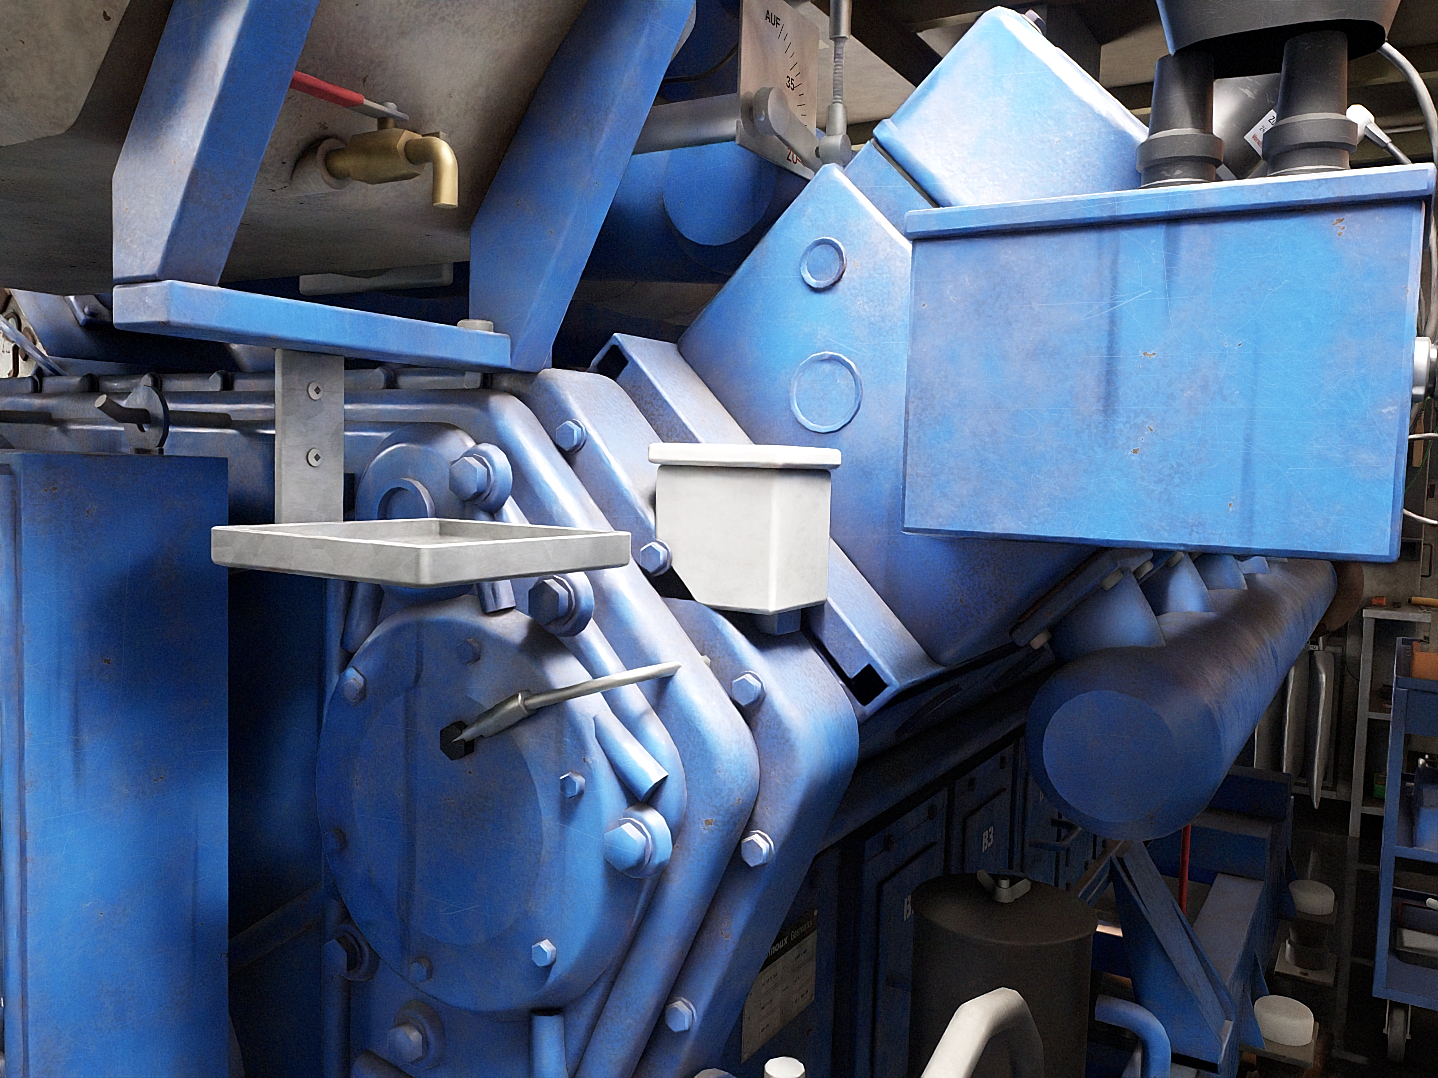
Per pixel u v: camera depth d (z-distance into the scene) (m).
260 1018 0.785
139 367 1.191
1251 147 0.694
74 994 0.631
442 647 0.658
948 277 0.559
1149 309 0.511
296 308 0.539
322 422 0.601
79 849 0.629
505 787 0.632
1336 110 0.515
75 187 0.607
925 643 0.716
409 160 0.558
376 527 0.611
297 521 0.591
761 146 0.771
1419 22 3.132
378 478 0.684
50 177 0.586
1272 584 1.248
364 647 0.693
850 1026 0.994
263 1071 0.786
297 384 0.586
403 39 0.571
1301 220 0.478
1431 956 2.709
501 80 0.632
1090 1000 2.880
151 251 0.490
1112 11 3.121
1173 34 0.537
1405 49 3.312
